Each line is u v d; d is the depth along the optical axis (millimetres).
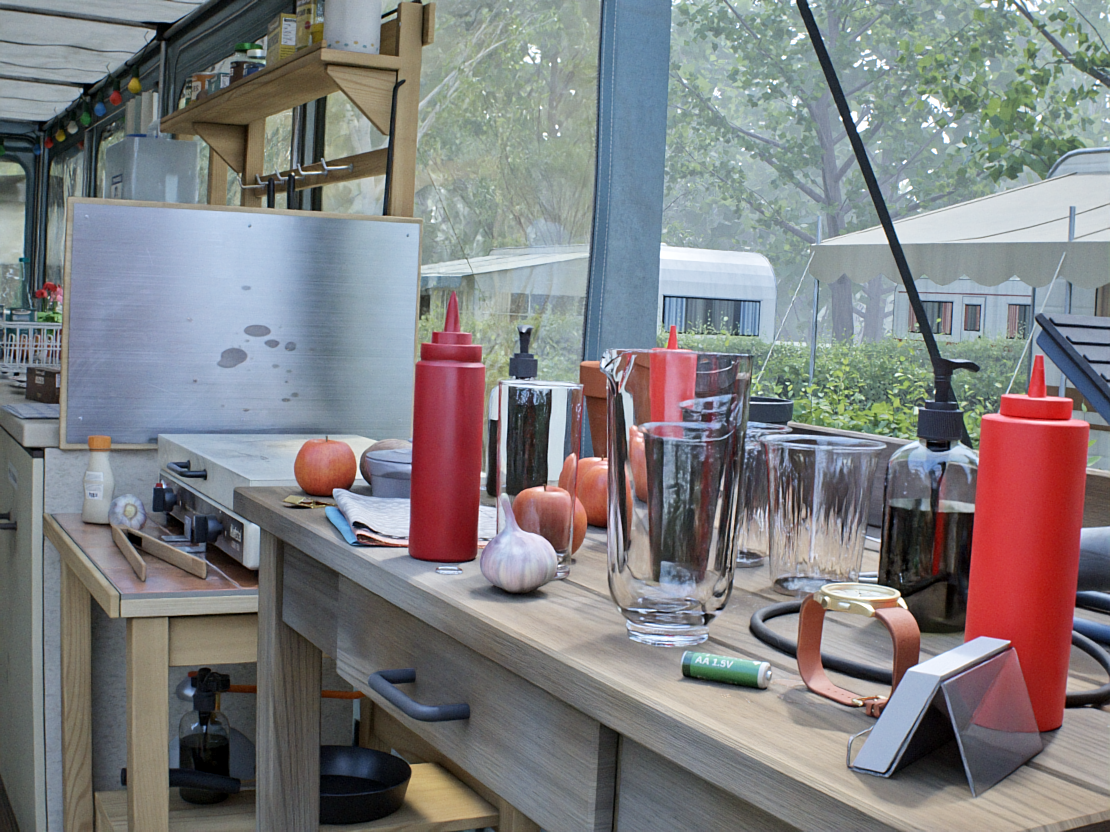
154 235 2195
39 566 2174
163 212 2199
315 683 1455
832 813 609
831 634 921
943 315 28696
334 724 2421
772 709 737
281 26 2677
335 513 1283
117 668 2242
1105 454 7311
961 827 565
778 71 26419
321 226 2320
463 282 20437
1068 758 661
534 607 967
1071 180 7286
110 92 5575
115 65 5227
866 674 805
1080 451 698
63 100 6227
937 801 597
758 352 19571
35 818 2201
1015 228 6227
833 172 28770
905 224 6855
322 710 2409
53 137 7050
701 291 20980
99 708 2232
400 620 1097
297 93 2714
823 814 615
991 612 707
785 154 24508
